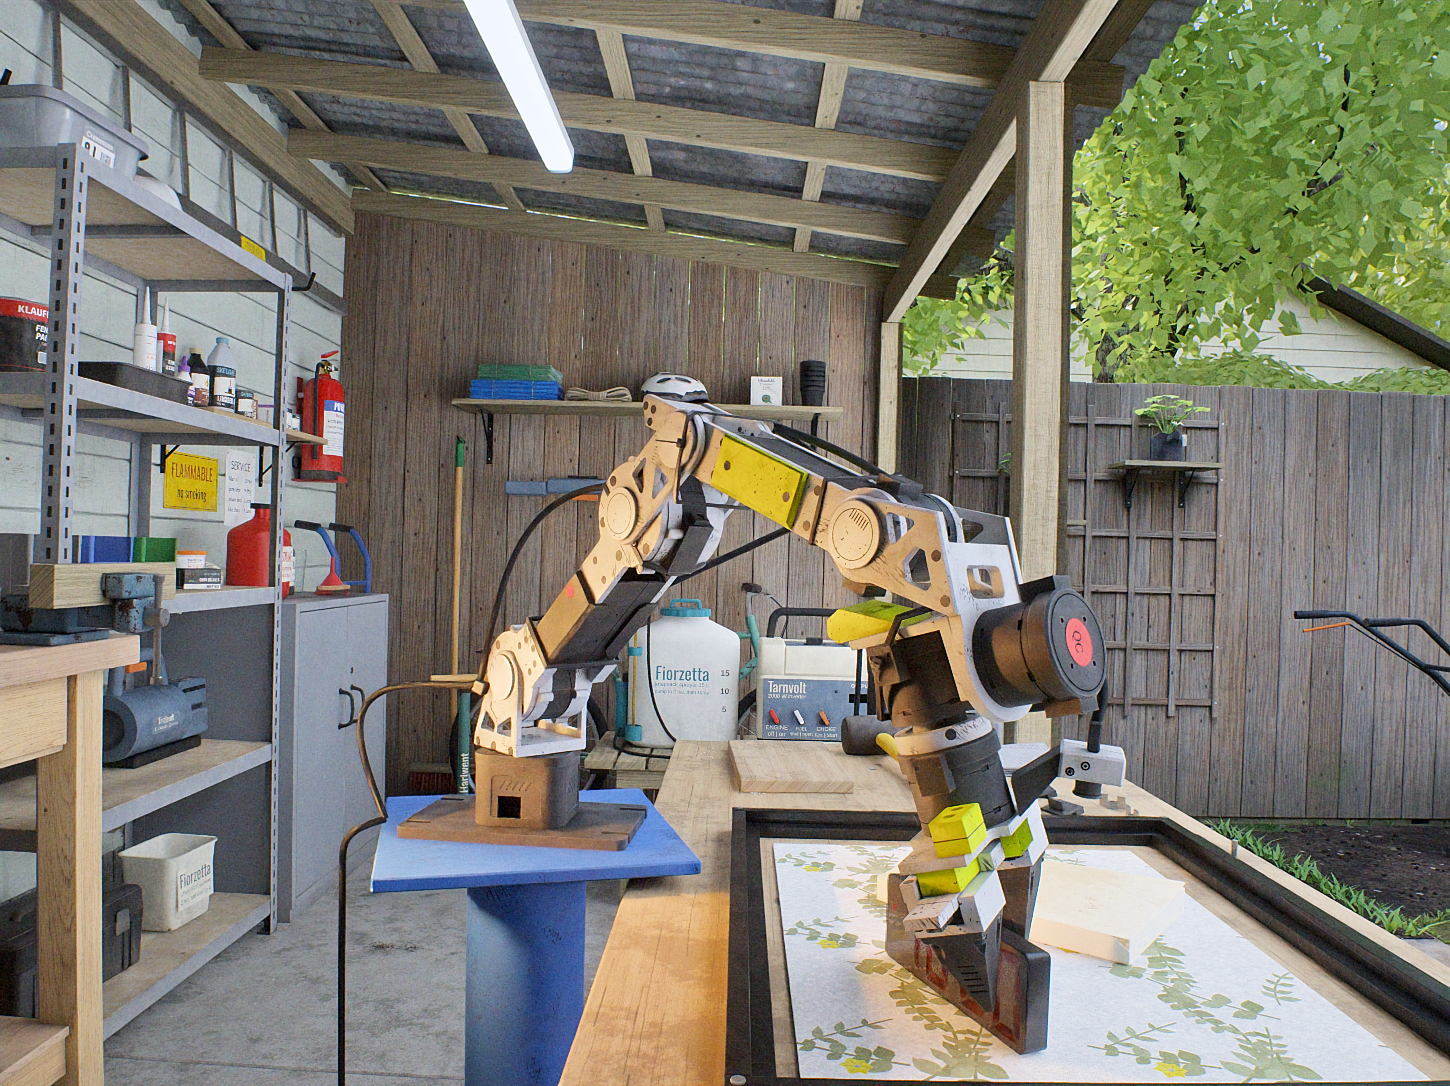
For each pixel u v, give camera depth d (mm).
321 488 3948
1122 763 558
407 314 4085
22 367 1874
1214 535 4072
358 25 2686
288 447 3425
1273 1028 600
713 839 1007
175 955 2265
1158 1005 633
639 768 2969
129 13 2507
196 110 2873
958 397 4105
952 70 2236
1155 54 2214
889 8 2219
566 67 2761
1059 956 714
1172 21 2073
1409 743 4078
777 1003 637
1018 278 1968
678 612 3188
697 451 715
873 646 601
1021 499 1917
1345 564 4083
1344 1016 616
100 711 1677
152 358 2368
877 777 1313
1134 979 674
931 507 620
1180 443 3905
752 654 4065
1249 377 5690
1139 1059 562
